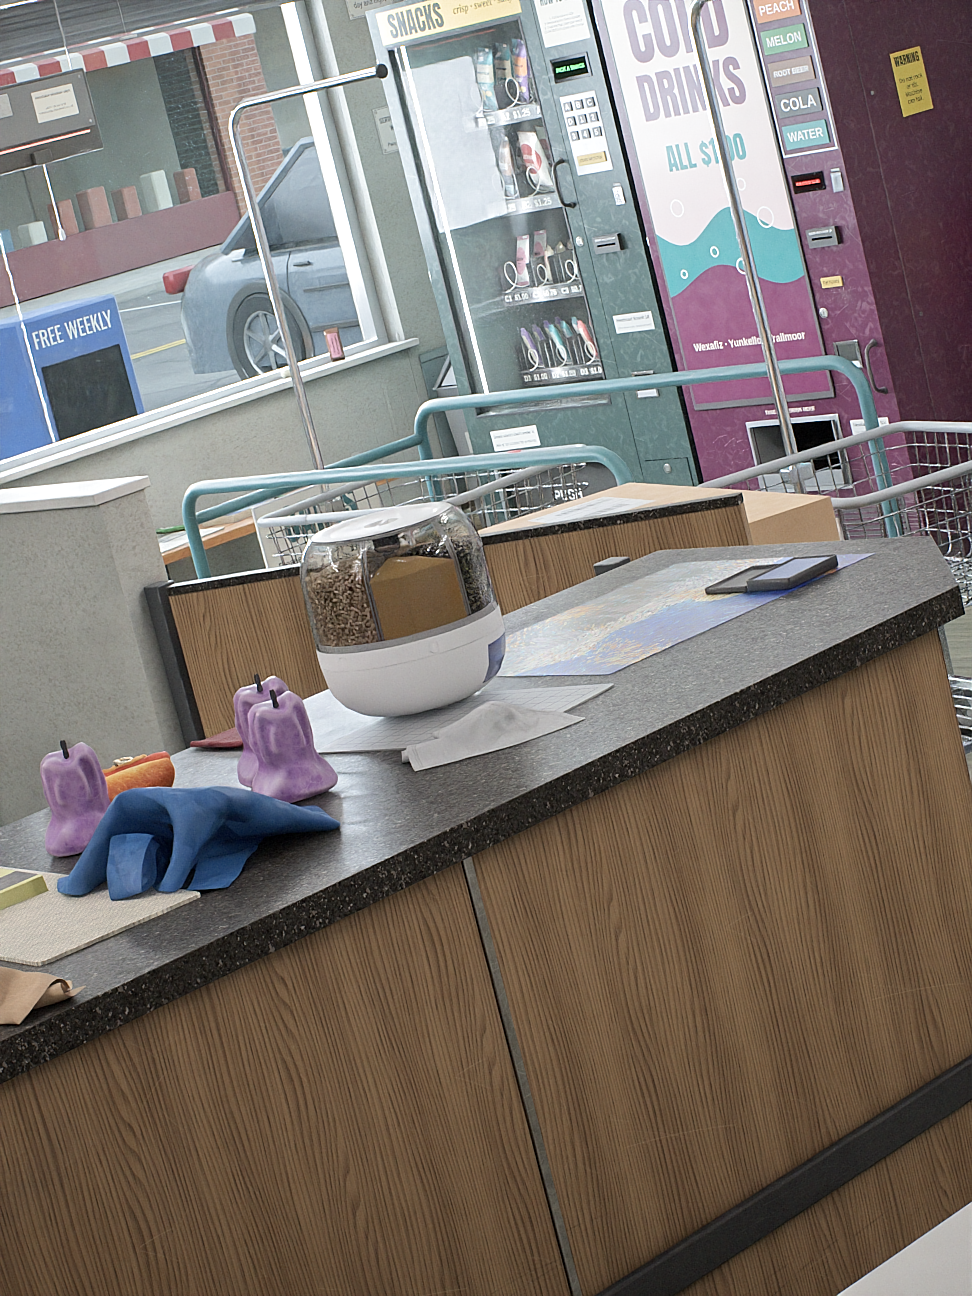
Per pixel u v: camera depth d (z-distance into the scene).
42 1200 2.910
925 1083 3.774
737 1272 3.544
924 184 8.265
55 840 3.505
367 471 6.963
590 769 3.355
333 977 3.154
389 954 3.205
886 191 8.160
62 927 3.180
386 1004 3.201
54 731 5.588
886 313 8.150
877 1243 3.709
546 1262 3.344
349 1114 3.164
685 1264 3.465
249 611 5.236
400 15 9.062
